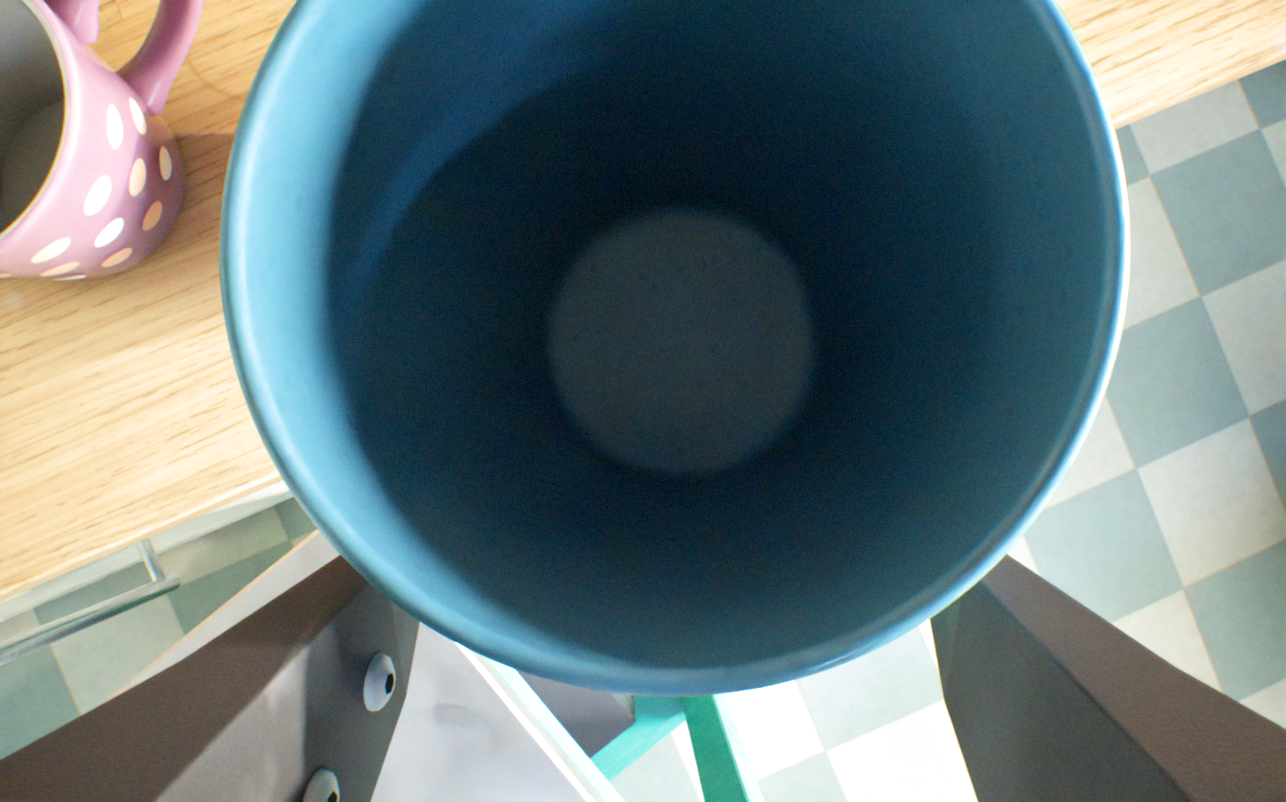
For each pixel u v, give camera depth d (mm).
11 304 360
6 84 331
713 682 94
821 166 171
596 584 131
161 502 361
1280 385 1289
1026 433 102
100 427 361
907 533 115
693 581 138
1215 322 1288
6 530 360
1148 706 82
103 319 361
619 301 208
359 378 125
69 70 263
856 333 188
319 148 112
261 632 96
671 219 208
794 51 142
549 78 150
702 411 207
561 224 196
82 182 276
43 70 331
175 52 331
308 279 114
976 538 96
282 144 104
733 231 208
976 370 128
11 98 338
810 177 177
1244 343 1288
